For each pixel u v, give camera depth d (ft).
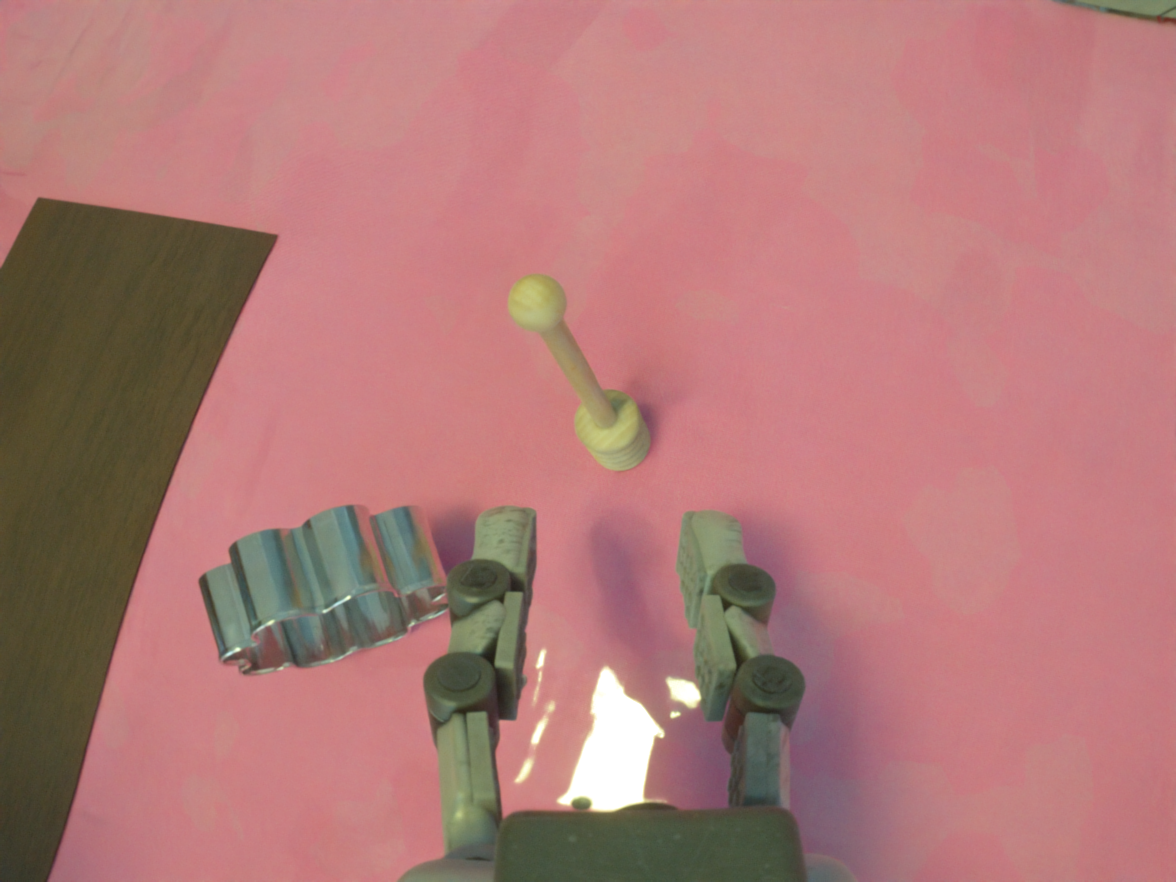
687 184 0.920
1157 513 0.685
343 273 0.996
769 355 0.838
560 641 0.801
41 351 1.110
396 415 0.918
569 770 0.760
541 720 0.782
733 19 0.953
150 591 0.932
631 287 0.897
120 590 0.936
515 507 0.563
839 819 0.686
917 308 0.815
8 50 1.429
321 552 0.641
